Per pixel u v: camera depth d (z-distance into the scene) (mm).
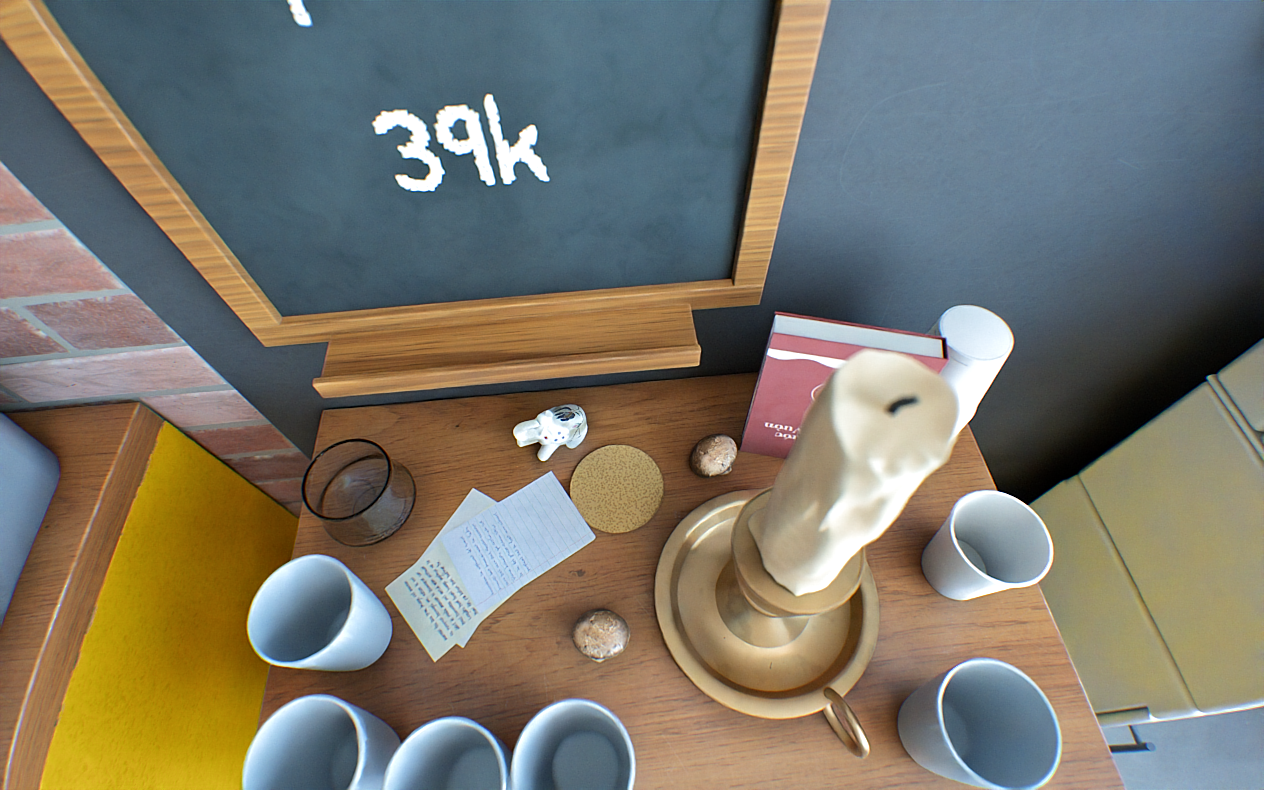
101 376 581
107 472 568
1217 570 671
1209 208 526
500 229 459
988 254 552
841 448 243
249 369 593
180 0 306
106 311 508
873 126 426
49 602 500
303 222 435
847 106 411
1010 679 416
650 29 344
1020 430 887
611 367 503
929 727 406
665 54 357
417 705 499
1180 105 432
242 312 493
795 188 468
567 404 608
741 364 668
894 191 479
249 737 734
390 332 526
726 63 366
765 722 488
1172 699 741
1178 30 382
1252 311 674
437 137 389
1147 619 775
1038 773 381
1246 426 627
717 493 599
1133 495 781
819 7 332
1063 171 476
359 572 561
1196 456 688
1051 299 620
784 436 581
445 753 451
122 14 308
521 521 585
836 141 434
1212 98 428
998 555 531
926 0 355
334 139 383
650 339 516
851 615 512
